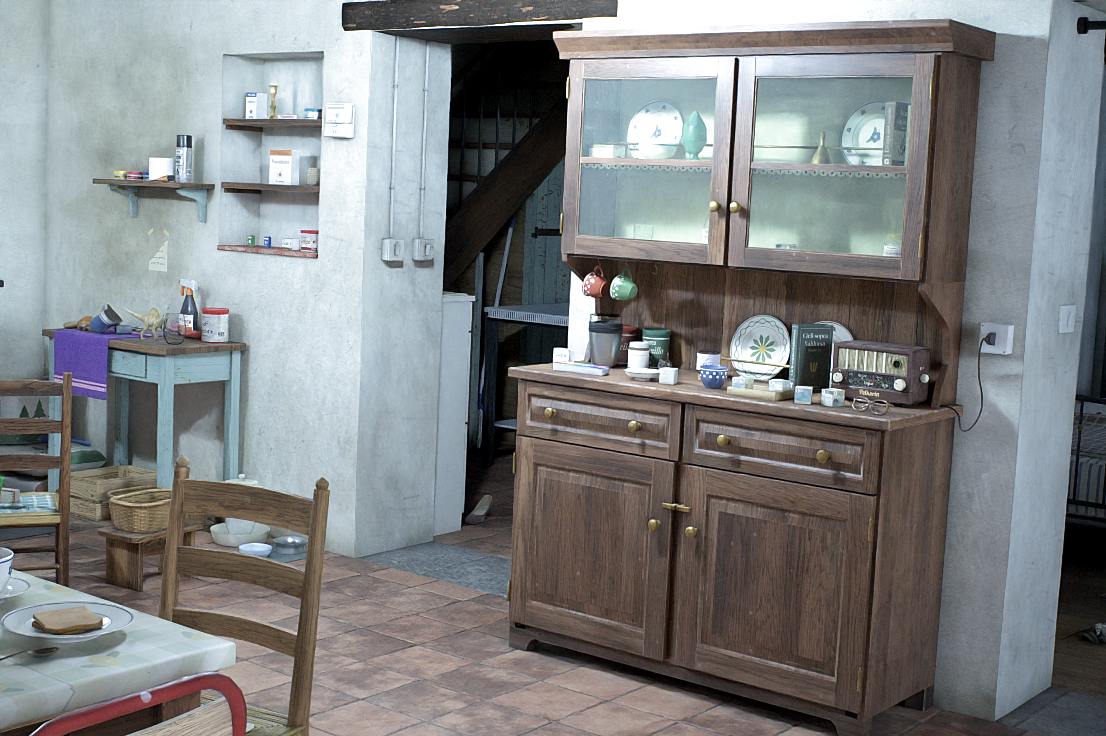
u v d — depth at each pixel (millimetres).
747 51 4417
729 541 4334
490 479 7705
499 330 8783
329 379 5988
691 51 4534
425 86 5978
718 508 4352
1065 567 6340
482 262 8296
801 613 4204
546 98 9032
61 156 6995
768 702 4313
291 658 4669
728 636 4355
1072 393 4606
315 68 6247
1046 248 4307
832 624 4152
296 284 6071
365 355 5894
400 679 4519
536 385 4732
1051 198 4296
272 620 5064
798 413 4156
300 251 6112
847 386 4335
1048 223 4299
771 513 4249
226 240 6381
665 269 4958
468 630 5058
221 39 6262
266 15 6083
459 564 5948
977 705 4406
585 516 4647
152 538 5342
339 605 5293
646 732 4167
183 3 6397
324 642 4848
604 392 4573
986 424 4338
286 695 4331
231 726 1962
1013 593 4389
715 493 4352
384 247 5886
